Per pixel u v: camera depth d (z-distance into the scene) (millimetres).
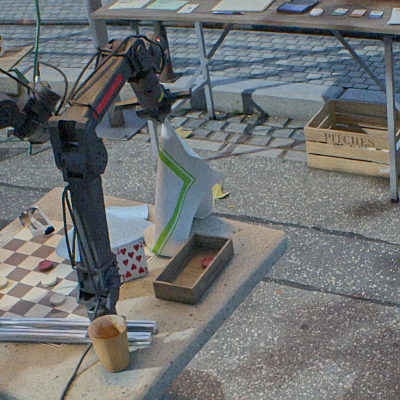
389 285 3168
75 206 1748
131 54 1747
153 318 1946
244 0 3452
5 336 1941
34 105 1825
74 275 2112
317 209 3611
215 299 1972
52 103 1838
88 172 1692
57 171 4155
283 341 3002
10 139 4513
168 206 2078
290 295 3192
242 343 3020
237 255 2093
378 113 3879
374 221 3496
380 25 3091
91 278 1807
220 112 4434
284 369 2894
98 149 1685
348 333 2993
